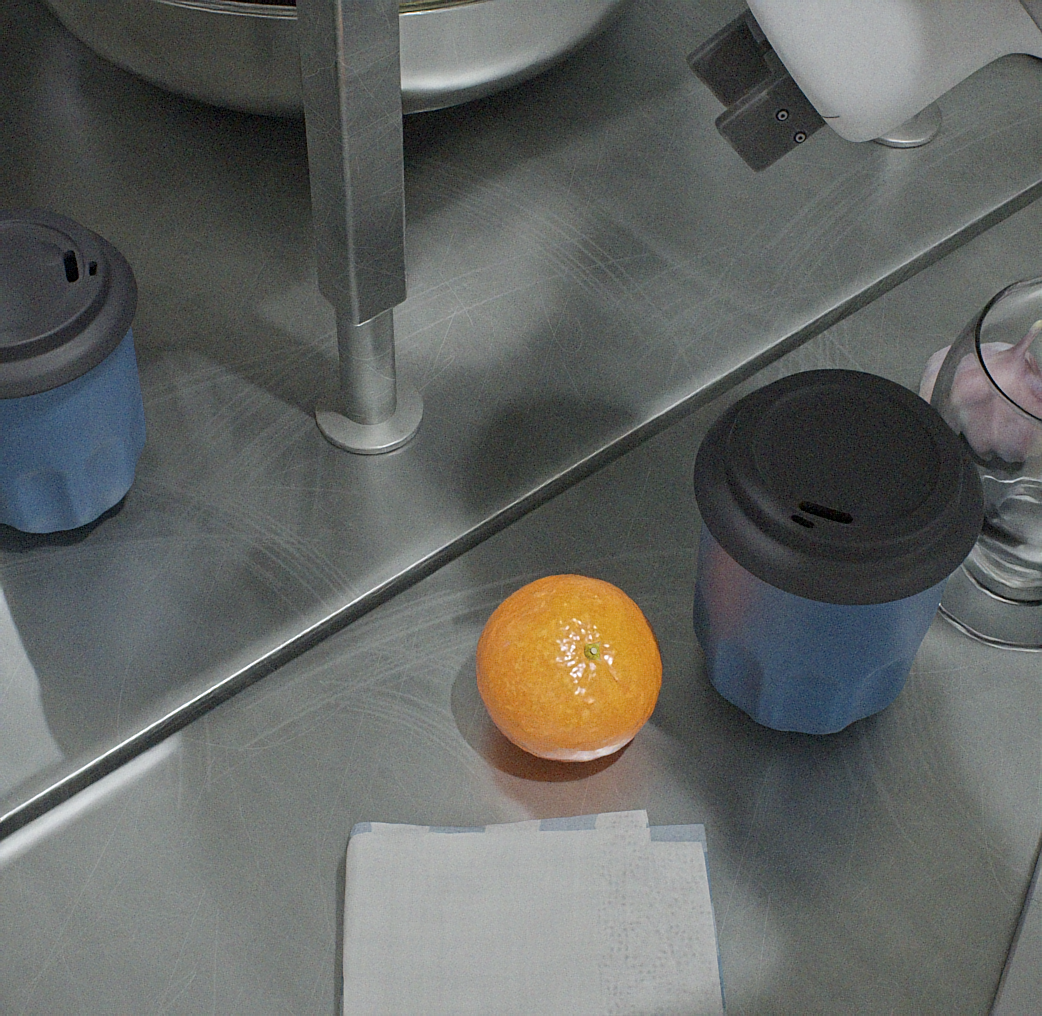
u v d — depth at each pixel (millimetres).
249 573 798
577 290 907
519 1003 629
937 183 962
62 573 796
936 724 712
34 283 729
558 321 894
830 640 636
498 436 849
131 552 804
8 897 657
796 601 623
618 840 663
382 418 842
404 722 707
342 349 812
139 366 871
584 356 880
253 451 840
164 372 869
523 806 686
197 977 641
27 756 740
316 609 788
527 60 928
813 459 630
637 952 642
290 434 847
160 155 962
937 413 641
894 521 611
